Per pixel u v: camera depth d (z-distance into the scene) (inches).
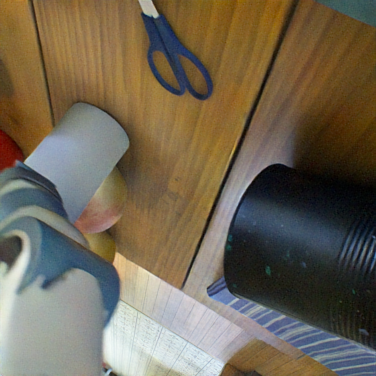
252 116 16.96
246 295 16.35
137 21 16.06
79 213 20.89
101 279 5.92
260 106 16.21
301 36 13.32
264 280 15.47
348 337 14.93
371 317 13.96
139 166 23.61
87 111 21.18
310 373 145.84
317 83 14.28
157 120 19.85
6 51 21.63
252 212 15.64
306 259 14.67
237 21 14.01
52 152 20.39
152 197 25.48
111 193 23.43
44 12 18.14
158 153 21.79
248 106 16.51
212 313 148.88
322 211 14.94
